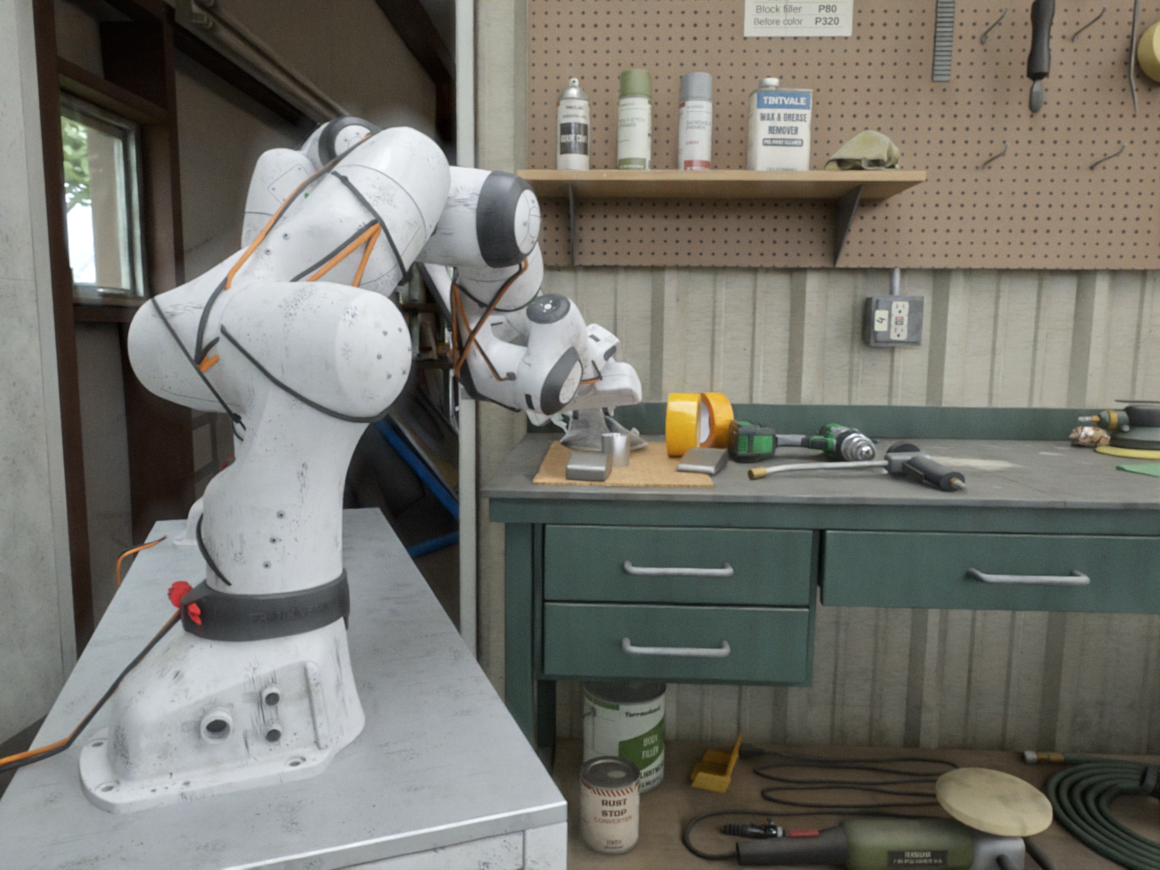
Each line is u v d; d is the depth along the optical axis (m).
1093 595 1.153
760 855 1.393
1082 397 1.797
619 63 1.704
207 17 2.815
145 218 2.836
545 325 1.236
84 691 0.802
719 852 1.450
